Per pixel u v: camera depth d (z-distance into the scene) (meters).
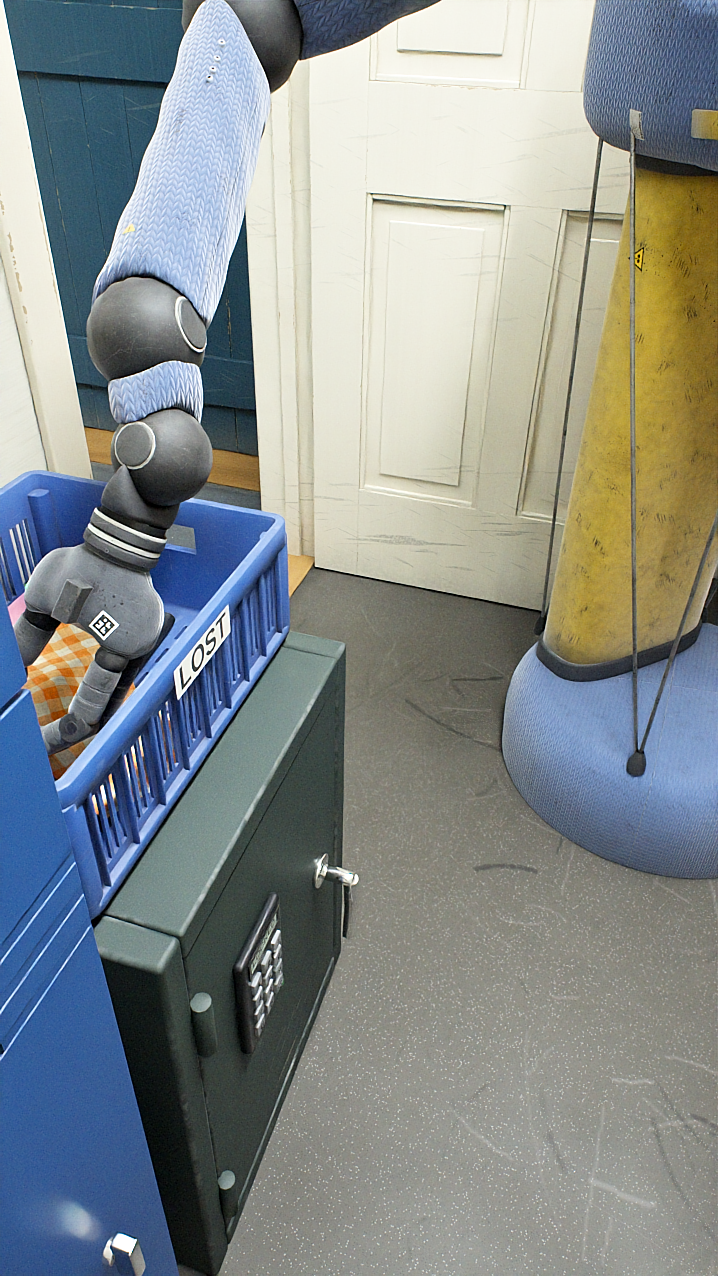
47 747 0.680
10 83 0.858
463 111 1.492
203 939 0.701
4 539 0.901
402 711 1.723
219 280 0.712
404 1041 1.183
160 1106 0.754
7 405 0.961
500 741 1.661
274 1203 1.026
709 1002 1.243
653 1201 1.040
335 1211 1.021
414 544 2.010
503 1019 1.212
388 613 1.996
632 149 1.042
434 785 1.564
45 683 0.793
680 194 1.076
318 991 1.193
